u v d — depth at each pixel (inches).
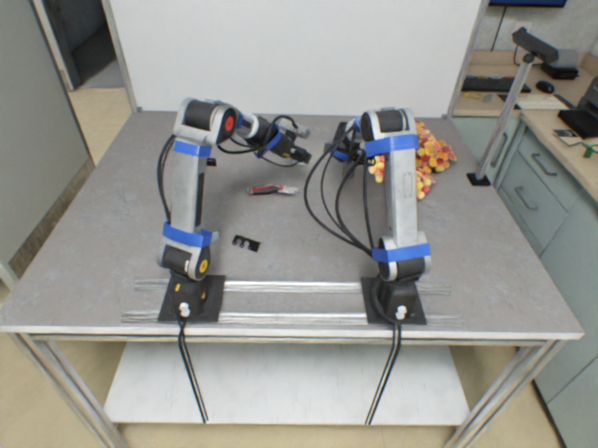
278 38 55.83
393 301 32.02
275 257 40.01
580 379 54.10
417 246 30.91
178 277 31.67
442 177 51.43
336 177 50.79
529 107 66.69
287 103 62.38
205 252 30.86
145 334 35.49
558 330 34.44
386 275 31.17
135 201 46.07
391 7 53.20
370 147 30.27
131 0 52.56
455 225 44.43
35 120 76.59
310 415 53.58
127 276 37.65
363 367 58.99
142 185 48.41
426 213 45.87
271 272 38.51
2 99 67.93
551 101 68.73
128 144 55.41
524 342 36.00
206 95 61.46
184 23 54.48
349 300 36.24
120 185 48.29
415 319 33.65
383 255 31.00
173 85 60.38
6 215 69.89
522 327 34.57
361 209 46.09
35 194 77.40
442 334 34.37
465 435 51.85
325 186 49.27
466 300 36.61
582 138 59.30
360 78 59.72
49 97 80.58
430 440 60.27
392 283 32.14
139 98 61.77
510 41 79.57
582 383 53.73
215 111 27.80
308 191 48.41
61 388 42.32
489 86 71.79
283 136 40.19
